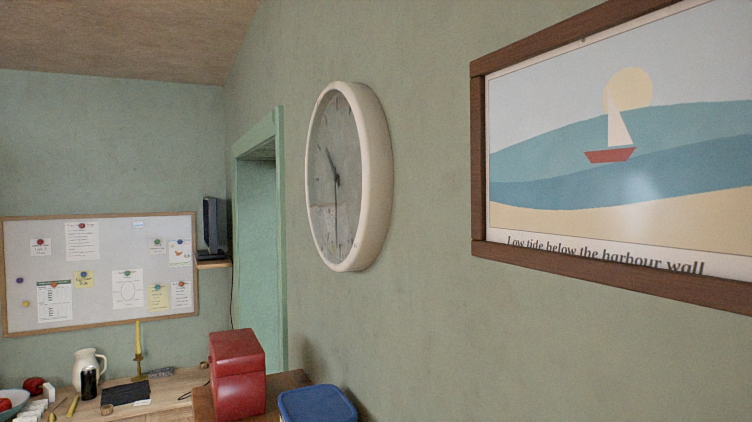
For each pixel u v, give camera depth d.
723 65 0.222
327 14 0.807
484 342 0.414
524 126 0.351
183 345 2.510
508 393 0.386
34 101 2.196
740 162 0.217
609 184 0.284
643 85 0.261
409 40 0.530
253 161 2.116
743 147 0.216
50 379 2.261
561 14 0.322
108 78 2.320
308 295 0.978
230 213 2.382
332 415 0.658
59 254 2.252
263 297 2.156
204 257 2.213
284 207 1.163
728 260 0.224
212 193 2.546
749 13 0.212
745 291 0.212
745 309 0.212
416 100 0.519
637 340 0.275
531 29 0.350
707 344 0.239
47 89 2.215
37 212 2.216
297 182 1.041
